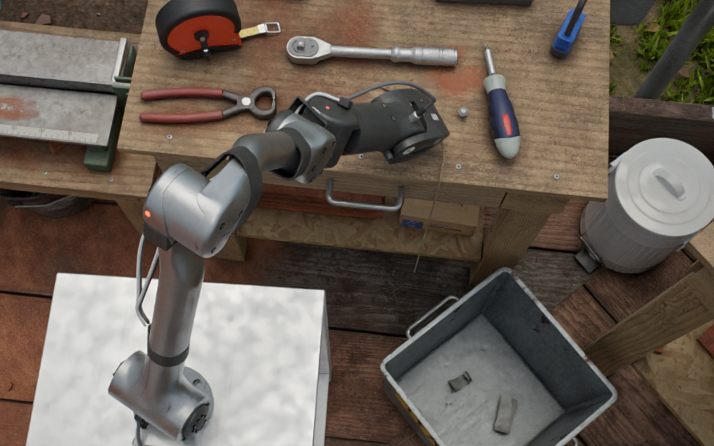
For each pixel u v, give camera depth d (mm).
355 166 1280
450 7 1369
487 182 1271
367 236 1768
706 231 1141
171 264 856
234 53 1342
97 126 1546
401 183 1336
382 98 1179
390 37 1351
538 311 1630
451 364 1877
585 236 1943
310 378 1185
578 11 1228
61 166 1602
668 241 1715
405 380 1866
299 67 1334
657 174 1706
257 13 1366
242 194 814
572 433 1541
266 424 1164
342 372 1876
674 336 1433
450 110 1310
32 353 1890
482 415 1841
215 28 1277
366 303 1926
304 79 1327
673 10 5026
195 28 1262
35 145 1616
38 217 1993
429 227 1755
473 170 1277
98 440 1158
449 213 1705
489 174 1275
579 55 1340
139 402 1042
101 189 1587
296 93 1319
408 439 1830
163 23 1241
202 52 1322
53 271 1951
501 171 1277
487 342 1893
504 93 1282
